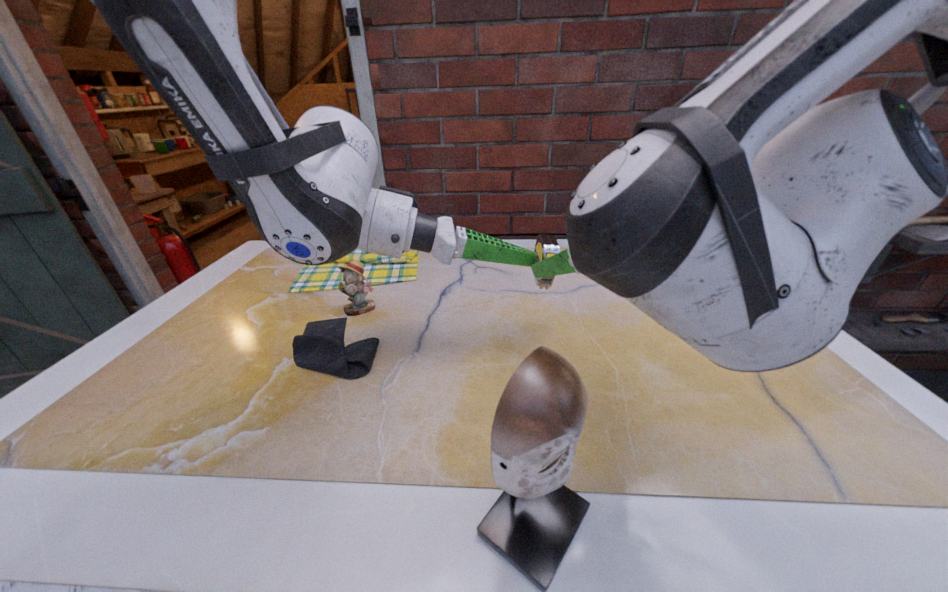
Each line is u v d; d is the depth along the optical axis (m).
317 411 0.475
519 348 0.576
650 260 0.185
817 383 0.492
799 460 0.394
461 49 0.973
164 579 0.317
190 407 0.488
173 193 3.643
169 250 1.646
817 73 0.160
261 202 0.307
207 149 0.273
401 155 1.124
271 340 0.615
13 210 1.150
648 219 0.176
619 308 0.669
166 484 0.395
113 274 1.424
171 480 0.399
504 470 0.255
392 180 1.168
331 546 0.336
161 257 1.600
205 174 4.054
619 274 0.198
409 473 0.395
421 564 0.321
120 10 0.208
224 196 3.961
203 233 3.753
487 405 0.475
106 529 0.356
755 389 0.486
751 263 0.181
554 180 1.138
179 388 0.520
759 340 0.207
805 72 0.160
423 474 0.393
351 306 0.676
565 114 1.045
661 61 0.964
